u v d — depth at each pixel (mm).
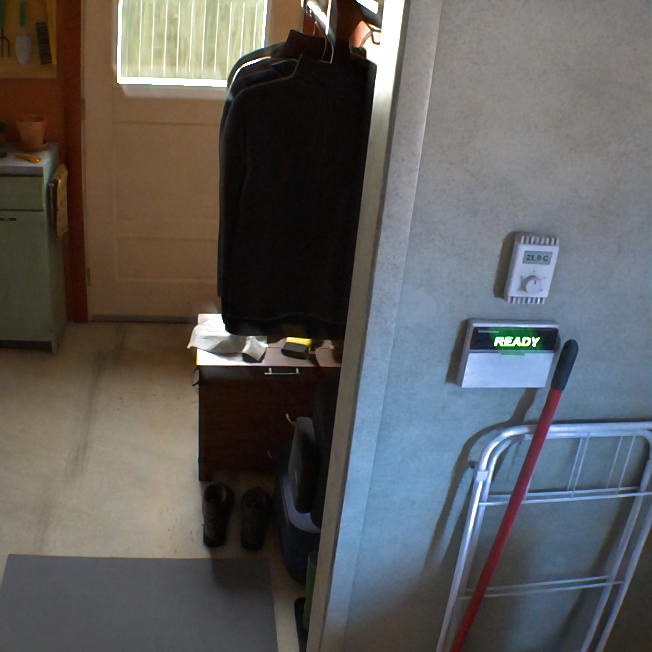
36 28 2938
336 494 1430
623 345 1329
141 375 3339
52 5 2943
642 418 1423
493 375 1283
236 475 2832
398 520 1455
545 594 1643
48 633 2082
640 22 1047
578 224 1198
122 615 2188
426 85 1045
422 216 1154
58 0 2954
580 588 1545
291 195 2004
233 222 1977
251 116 1848
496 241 1192
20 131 3069
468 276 1216
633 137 1136
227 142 1870
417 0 985
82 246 3487
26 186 2985
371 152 1186
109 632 2124
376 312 1210
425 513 1456
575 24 1038
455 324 1256
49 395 3128
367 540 1470
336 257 2072
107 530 2500
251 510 2415
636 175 1169
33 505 2552
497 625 1672
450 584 1573
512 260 1195
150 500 2658
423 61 1027
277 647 2158
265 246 2014
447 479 1421
